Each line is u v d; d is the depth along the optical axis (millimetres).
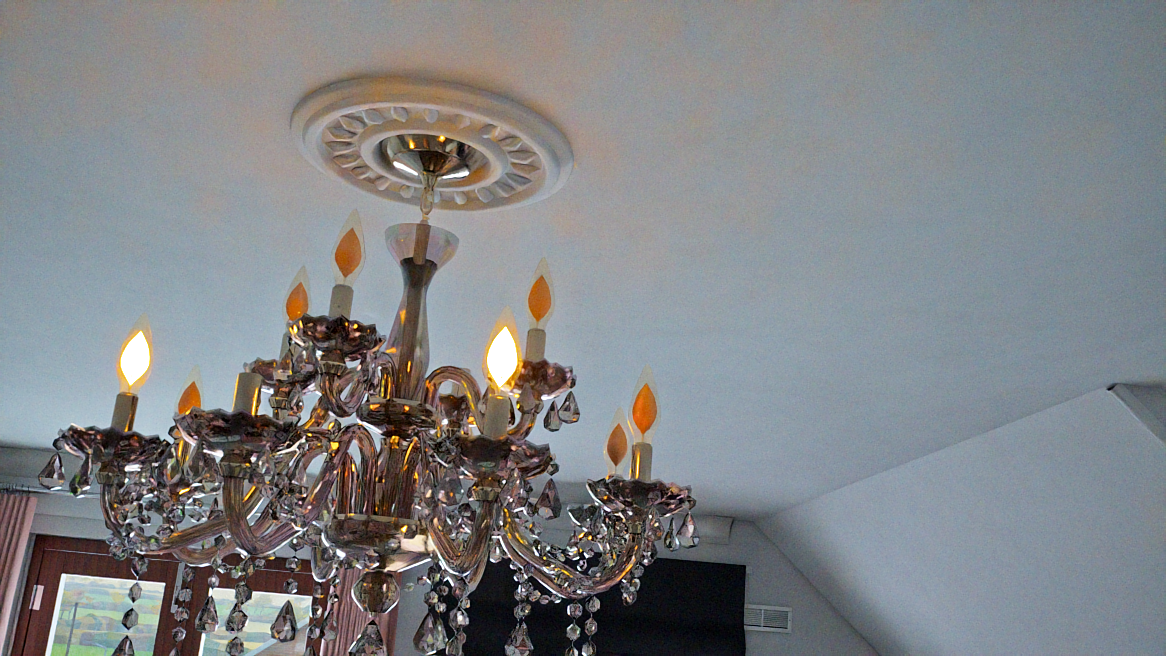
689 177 1252
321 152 1234
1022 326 1679
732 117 1104
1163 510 2097
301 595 4128
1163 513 2104
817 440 2657
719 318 1763
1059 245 1356
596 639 4048
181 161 1320
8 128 1264
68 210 1515
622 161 1225
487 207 1345
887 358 1911
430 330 1970
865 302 1628
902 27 924
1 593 3798
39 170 1381
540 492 3972
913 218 1313
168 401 2839
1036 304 1576
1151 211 1237
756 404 2334
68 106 1196
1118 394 1946
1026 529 2588
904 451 2706
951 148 1130
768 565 4277
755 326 1790
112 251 1675
